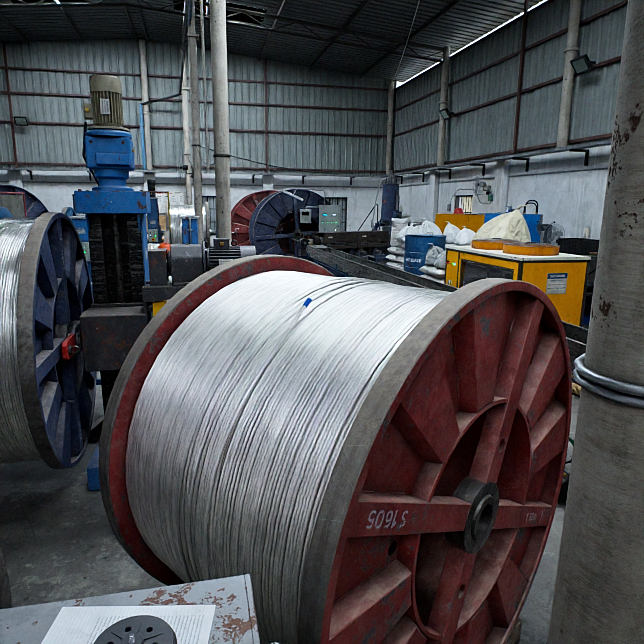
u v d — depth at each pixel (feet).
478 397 5.163
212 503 5.038
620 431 2.001
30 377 8.360
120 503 6.376
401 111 51.524
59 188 47.184
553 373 6.674
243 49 47.292
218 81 17.521
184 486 5.381
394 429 4.489
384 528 4.249
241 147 50.824
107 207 10.752
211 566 5.219
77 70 46.016
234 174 50.386
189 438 5.427
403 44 39.895
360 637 4.272
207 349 5.954
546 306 6.043
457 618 5.665
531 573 7.361
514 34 33.091
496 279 5.241
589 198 26.263
